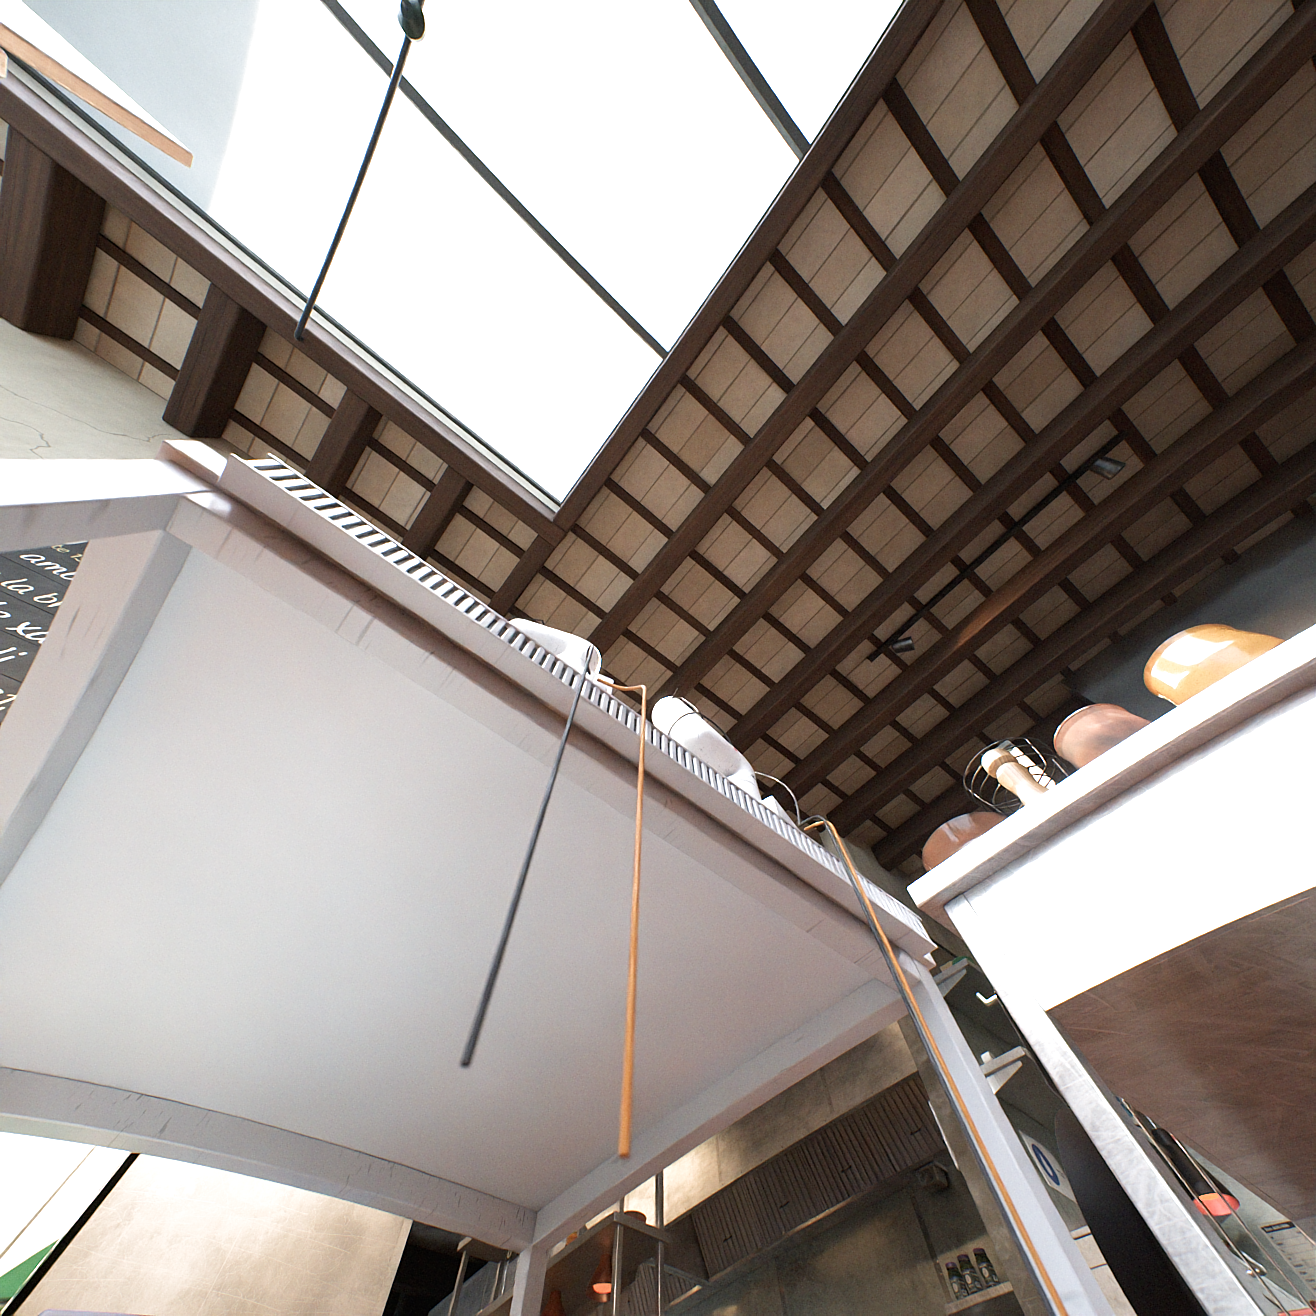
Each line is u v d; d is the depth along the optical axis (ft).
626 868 2.062
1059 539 8.787
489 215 7.505
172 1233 3.301
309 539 1.441
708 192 7.429
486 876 2.068
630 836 1.990
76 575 1.399
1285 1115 2.375
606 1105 2.780
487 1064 2.606
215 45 6.917
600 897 2.130
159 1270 3.214
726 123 7.149
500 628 1.638
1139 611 8.898
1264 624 8.238
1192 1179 7.778
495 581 9.125
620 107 7.071
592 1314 8.411
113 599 1.428
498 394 8.461
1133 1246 1.833
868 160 6.818
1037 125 6.283
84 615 1.446
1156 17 6.428
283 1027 2.433
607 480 8.346
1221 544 8.433
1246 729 2.183
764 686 10.130
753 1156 11.587
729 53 6.808
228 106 7.112
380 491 8.446
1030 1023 2.134
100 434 6.477
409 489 8.437
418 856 2.015
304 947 2.217
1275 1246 8.441
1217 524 8.529
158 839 1.945
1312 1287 8.158
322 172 7.334
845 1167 12.345
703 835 1.832
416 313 7.984
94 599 1.427
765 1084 2.499
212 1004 2.346
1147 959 2.000
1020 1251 1.087
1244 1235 8.641
